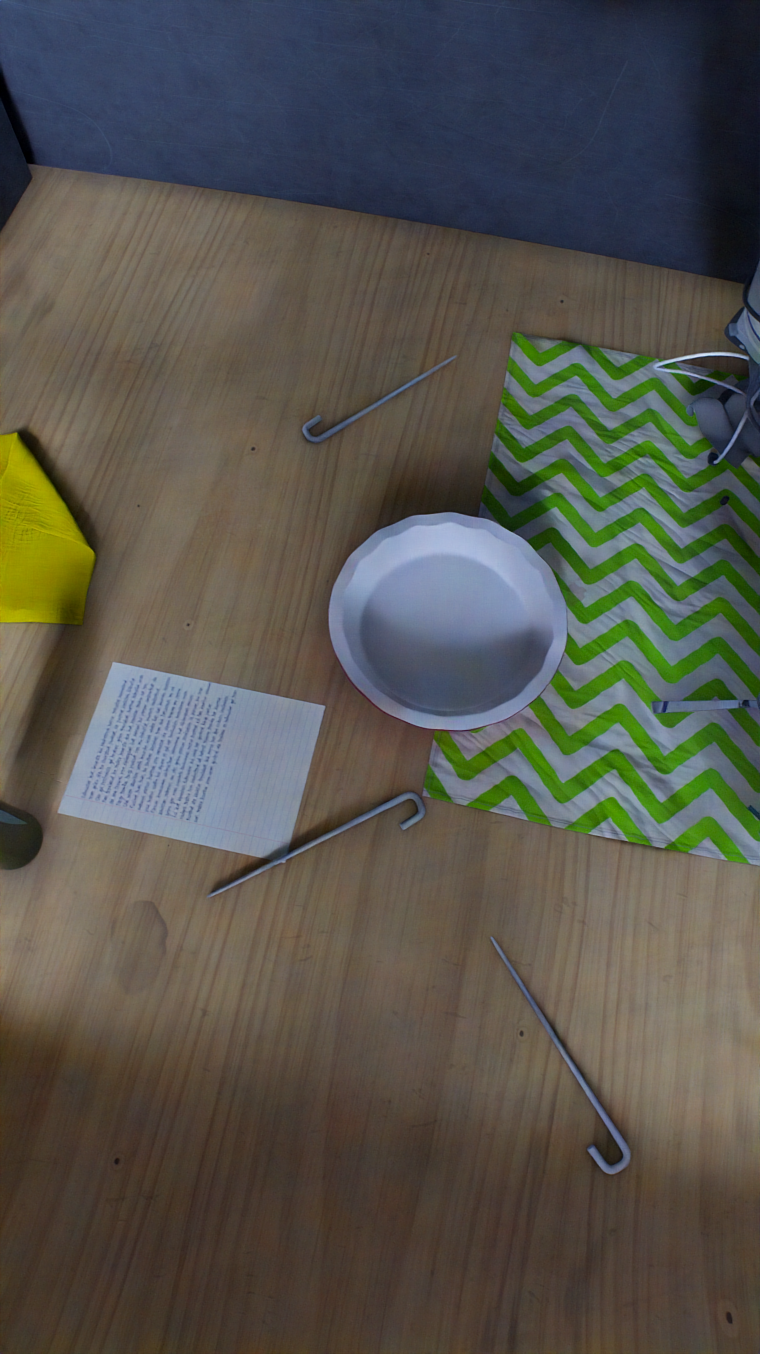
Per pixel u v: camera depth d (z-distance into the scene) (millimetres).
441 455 999
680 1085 737
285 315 1077
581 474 993
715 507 980
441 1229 687
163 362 1041
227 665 884
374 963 772
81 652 885
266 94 1015
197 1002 754
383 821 823
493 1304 667
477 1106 727
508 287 1108
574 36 877
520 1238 686
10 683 869
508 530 912
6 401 1011
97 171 1175
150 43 981
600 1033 753
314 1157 707
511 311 1091
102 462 980
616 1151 714
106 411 1009
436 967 772
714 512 977
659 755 858
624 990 768
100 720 855
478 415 1024
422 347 1063
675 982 772
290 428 1007
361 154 1070
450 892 798
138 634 895
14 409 1007
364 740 855
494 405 1030
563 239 1128
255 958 770
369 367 1048
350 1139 713
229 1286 666
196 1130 712
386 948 777
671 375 1056
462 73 941
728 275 1120
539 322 1085
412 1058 741
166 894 790
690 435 1020
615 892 803
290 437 1002
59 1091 720
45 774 832
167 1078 728
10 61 1042
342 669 840
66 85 1055
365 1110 723
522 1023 755
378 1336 657
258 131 1067
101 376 1030
